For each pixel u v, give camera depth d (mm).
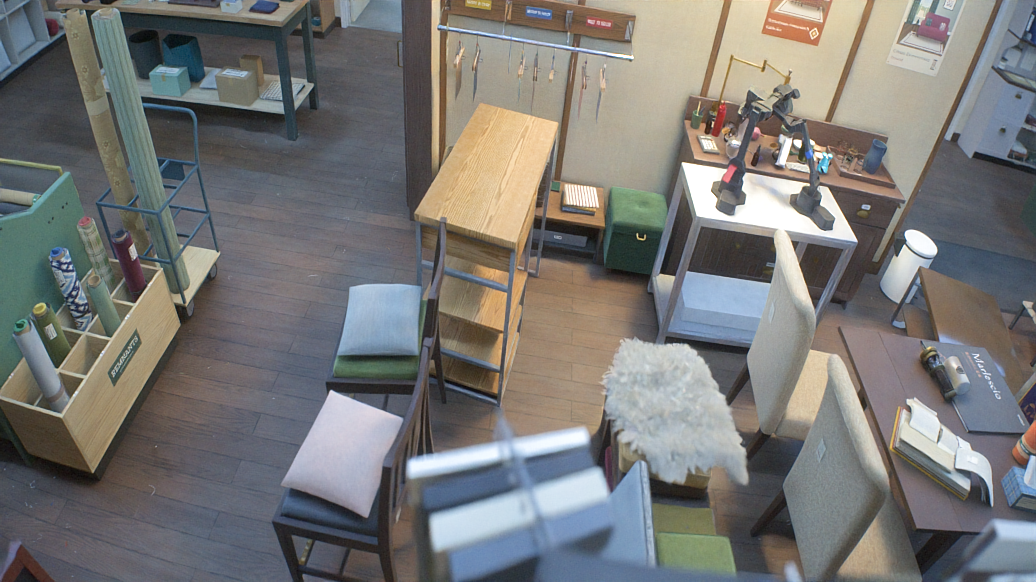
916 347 2643
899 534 2236
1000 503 2052
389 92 5460
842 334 2657
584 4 3455
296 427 2866
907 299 4070
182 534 2408
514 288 3034
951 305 3430
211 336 3195
